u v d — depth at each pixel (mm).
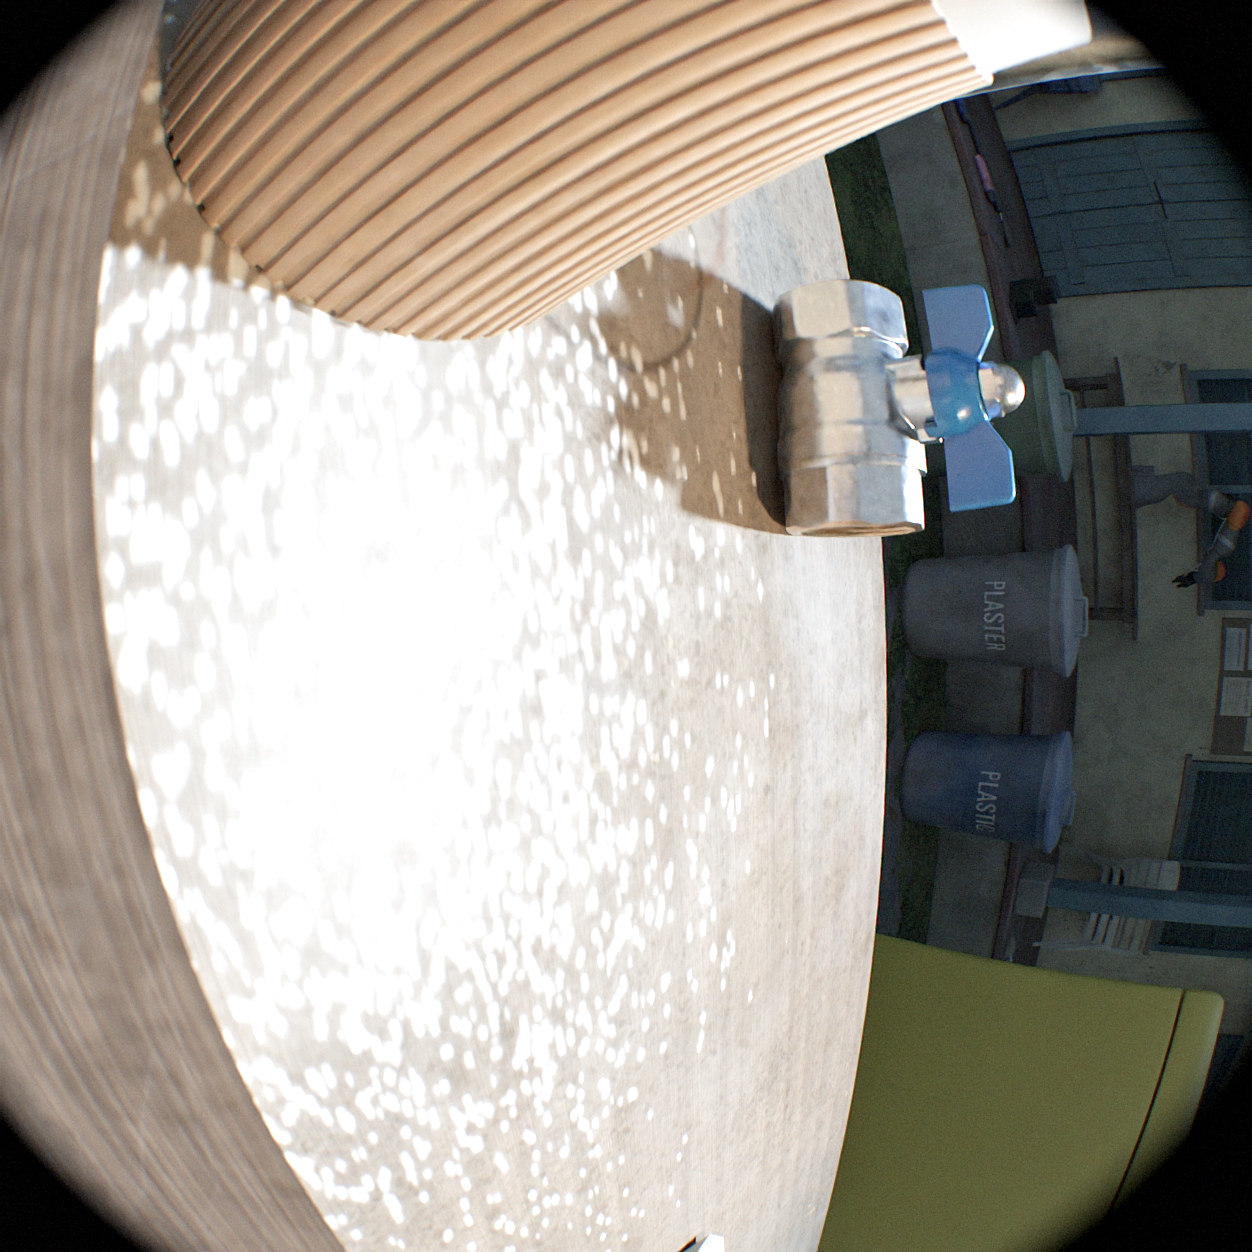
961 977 1344
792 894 208
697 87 56
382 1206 101
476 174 71
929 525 2576
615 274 145
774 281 194
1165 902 2101
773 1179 228
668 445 158
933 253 2456
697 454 166
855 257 2143
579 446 139
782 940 206
